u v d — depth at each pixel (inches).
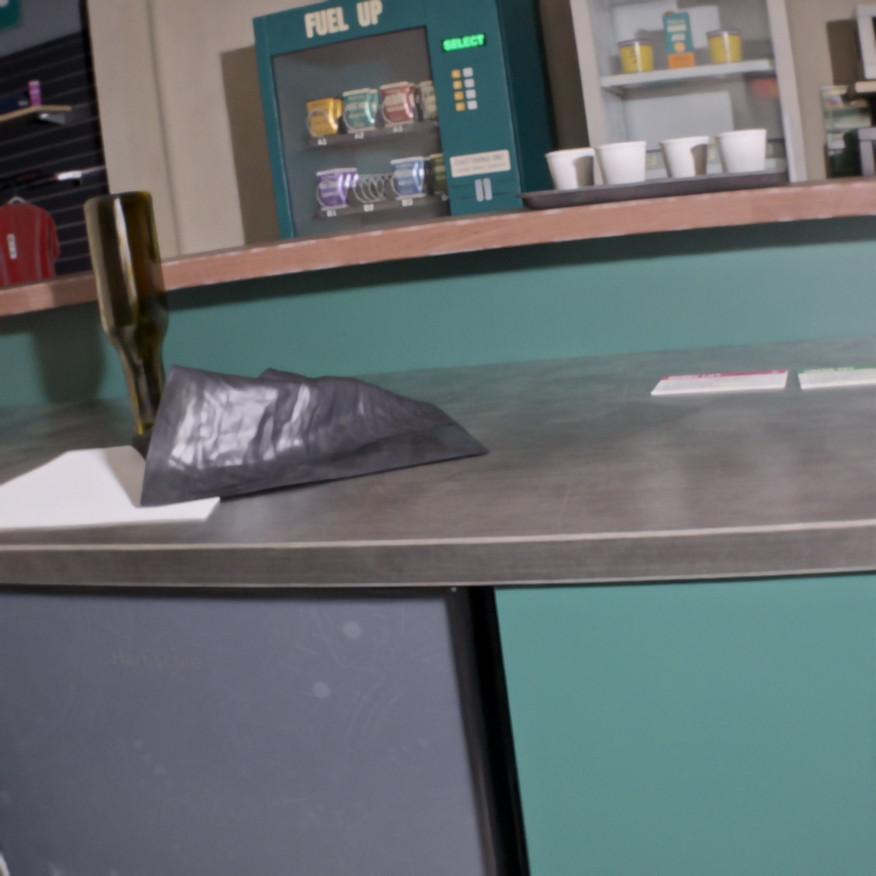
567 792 28.64
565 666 27.73
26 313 59.86
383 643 31.25
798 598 25.54
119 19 164.27
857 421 32.44
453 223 46.42
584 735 28.07
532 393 43.72
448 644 30.64
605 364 48.16
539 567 26.20
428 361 53.52
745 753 26.89
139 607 33.56
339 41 136.41
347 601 31.24
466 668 30.75
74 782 36.57
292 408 36.71
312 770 33.16
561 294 50.84
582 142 158.60
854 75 144.62
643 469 30.54
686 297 49.20
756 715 26.56
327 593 31.40
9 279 172.59
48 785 37.06
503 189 135.14
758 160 45.90
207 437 35.23
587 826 28.73
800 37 145.53
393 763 32.21
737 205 42.81
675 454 31.65
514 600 27.69
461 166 135.91
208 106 174.08
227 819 34.77
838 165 148.22
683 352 48.68
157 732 34.68
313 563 27.97
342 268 53.63
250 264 49.56
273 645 32.38
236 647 32.81
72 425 51.50
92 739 35.70
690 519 25.65
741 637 26.19
